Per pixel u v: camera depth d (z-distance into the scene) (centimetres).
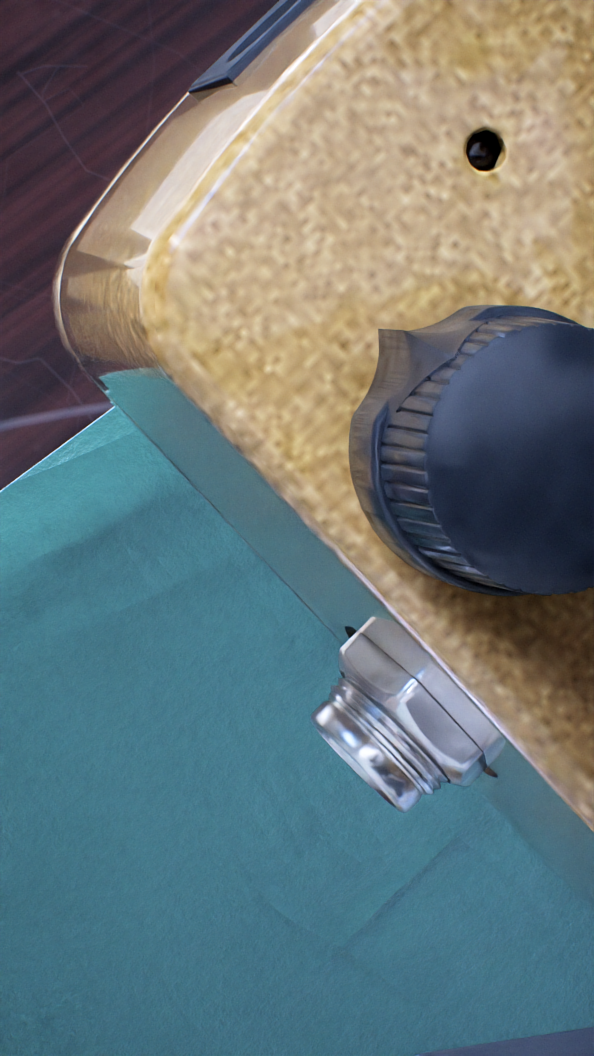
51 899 30.1
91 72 28.6
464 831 31.1
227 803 30.4
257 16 28.9
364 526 15.9
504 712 16.2
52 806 30.0
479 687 16.1
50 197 28.8
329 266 15.7
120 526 29.5
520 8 15.8
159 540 29.7
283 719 30.4
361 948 31.1
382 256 15.8
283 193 15.6
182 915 30.5
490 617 16.1
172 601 29.8
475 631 16.0
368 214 15.7
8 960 30.2
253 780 30.4
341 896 30.9
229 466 16.5
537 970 31.6
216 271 15.6
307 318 15.7
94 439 29.3
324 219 15.7
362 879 30.9
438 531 14.6
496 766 17.4
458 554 14.6
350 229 15.7
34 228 28.8
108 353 16.9
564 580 14.7
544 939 31.6
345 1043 31.3
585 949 31.7
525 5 15.8
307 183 15.7
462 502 14.5
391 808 30.9
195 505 29.7
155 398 16.7
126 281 16.0
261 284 15.6
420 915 31.2
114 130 28.8
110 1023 30.6
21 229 28.8
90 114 28.7
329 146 15.7
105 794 30.1
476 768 17.6
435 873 31.1
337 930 31.0
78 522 29.4
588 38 15.9
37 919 30.2
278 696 30.3
